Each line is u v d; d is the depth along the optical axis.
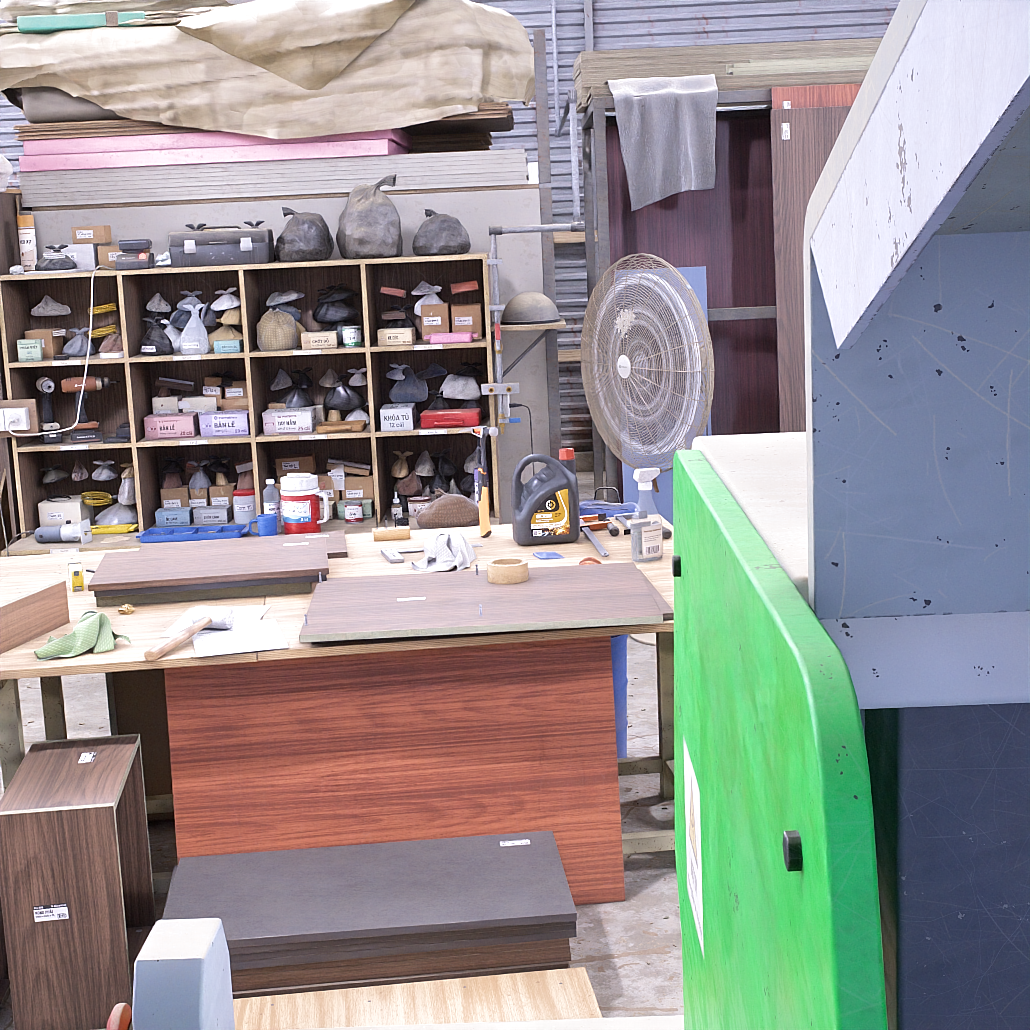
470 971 3.524
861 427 0.546
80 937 3.527
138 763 3.968
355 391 6.932
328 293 6.819
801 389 7.229
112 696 4.635
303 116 6.780
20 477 6.752
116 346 6.834
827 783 0.447
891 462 0.548
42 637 4.043
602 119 7.189
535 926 3.512
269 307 6.949
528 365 7.042
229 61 6.732
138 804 3.985
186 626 4.086
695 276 7.303
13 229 6.917
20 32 6.880
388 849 3.889
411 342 6.639
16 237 6.953
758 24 10.364
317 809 4.009
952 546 0.553
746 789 0.620
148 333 6.716
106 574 4.396
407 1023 3.315
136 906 4.029
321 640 3.810
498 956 3.529
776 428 7.731
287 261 6.654
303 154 6.881
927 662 0.583
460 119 6.862
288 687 3.989
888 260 0.417
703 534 0.747
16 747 3.967
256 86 6.755
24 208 7.027
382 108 6.772
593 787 4.077
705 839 0.802
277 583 4.348
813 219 0.526
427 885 3.669
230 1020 1.112
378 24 6.636
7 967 3.783
